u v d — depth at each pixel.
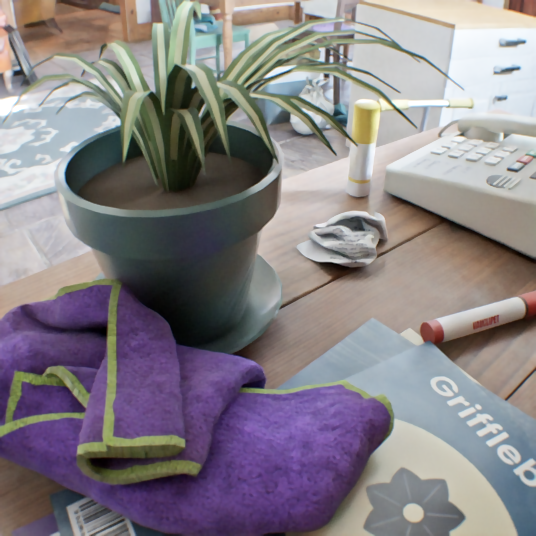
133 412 0.215
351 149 0.498
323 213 0.494
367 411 0.239
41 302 0.317
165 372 0.241
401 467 0.248
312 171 0.567
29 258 1.870
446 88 2.009
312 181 0.547
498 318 0.352
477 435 0.267
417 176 0.484
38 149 2.667
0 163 2.532
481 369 0.334
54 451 0.218
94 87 0.277
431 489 0.237
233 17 5.410
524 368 0.333
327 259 0.427
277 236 0.460
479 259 0.437
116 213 0.252
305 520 0.208
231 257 0.299
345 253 0.429
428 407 0.281
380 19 2.199
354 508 0.230
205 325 0.330
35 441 0.219
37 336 0.287
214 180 0.325
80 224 0.269
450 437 0.263
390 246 0.451
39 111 3.177
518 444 0.265
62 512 0.229
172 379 0.238
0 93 3.600
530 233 0.421
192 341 0.338
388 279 0.413
